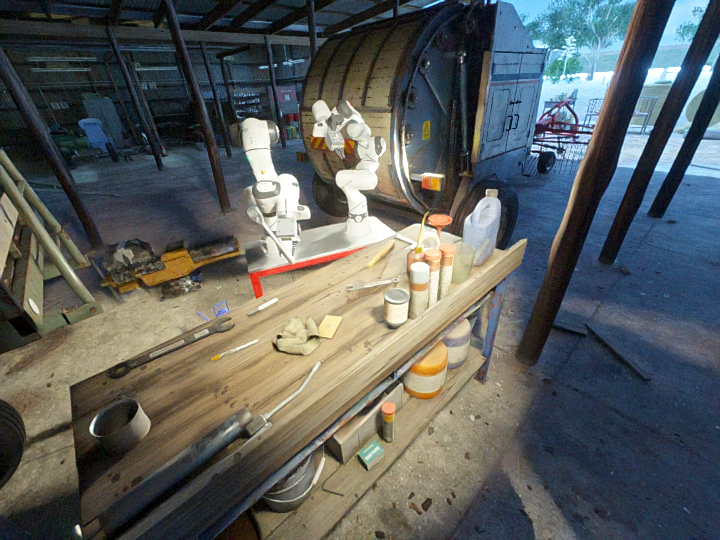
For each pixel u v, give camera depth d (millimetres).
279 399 860
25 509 1416
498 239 2950
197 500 596
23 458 1623
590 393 1777
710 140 7667
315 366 913
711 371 1862
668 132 2339
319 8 7084
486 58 2404
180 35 3732
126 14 6554
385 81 2246
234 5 6276
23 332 1223
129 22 9967
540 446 1537
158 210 5147
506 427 1630
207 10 7141
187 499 579
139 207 5351
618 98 1184
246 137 1254
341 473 1292
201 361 1000
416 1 8303
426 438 1602
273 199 1198
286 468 889
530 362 1950
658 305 2409
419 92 2344
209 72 7965
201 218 4697
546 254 3191
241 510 805
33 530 1344
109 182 7160
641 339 2113
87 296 1850
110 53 10208
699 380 1813
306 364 966
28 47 7046
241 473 654
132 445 760
